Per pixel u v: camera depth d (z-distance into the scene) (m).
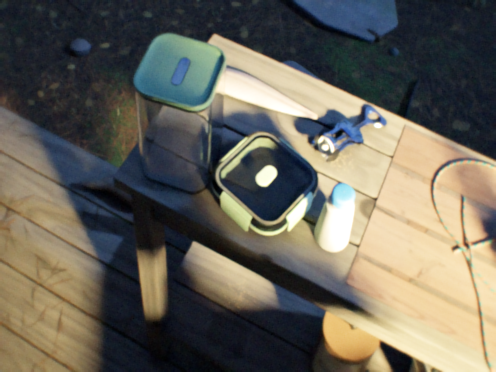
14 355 1.597
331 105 1.246
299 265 1.042
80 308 1.693
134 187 1.103
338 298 1.020
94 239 1.809
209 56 1.012
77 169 1.942
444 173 1.171
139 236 1.228
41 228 1.816
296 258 1.048
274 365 1.471
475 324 1.001
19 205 1.853
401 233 1.089
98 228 1.831
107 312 1.688
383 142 1.204
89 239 1.808
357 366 1.342
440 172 1.165
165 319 1.498
